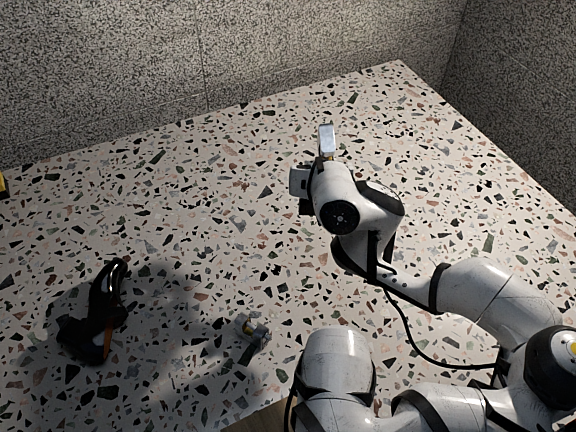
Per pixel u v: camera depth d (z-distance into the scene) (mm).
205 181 1438
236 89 1805
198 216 1351
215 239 1301
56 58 1416
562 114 1825
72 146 1649
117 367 1069
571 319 1174
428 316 1169
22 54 1364
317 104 1688
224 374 1065
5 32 1304
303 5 1683
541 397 646
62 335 1052
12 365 1066
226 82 1761
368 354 709
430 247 1302
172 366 1074
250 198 1399
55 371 1060
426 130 1613
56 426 987
